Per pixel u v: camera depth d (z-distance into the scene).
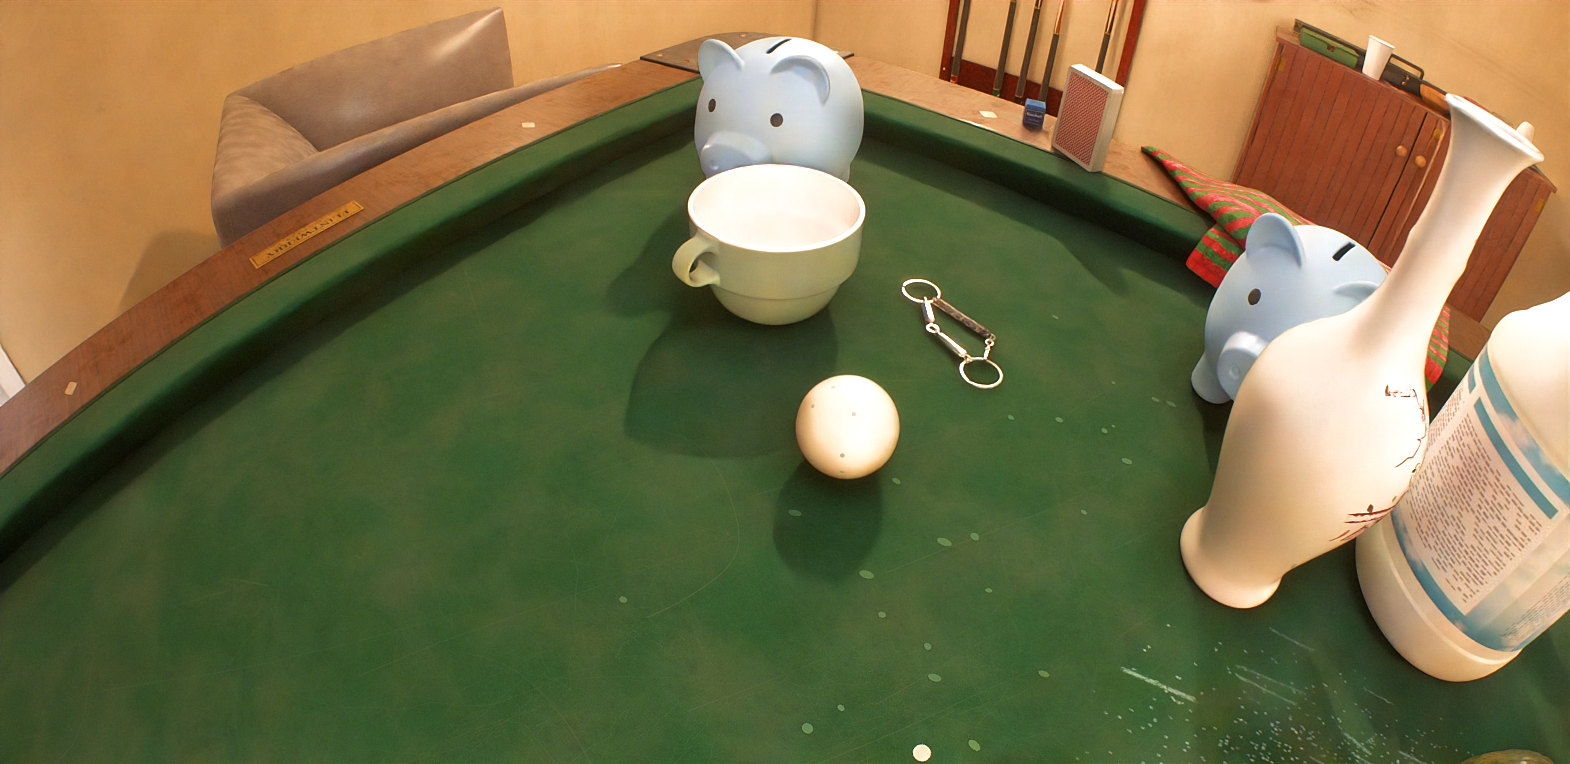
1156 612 0.327
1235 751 0.265
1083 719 0.285
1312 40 1.536
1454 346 0.459
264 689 0.261
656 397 0.430
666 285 0.517
